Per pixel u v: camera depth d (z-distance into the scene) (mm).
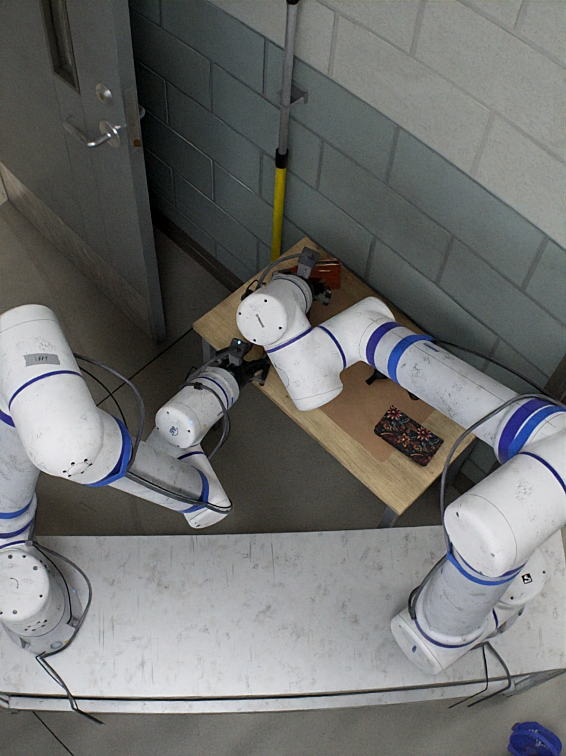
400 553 2060
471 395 1437
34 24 1983
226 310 2279
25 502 1669
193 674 1894
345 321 1689
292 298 1647
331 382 1664
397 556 2056
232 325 2258
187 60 2265
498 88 1528
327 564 2039
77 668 1880
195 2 2047
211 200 2729
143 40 2361
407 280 2201
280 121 2045
